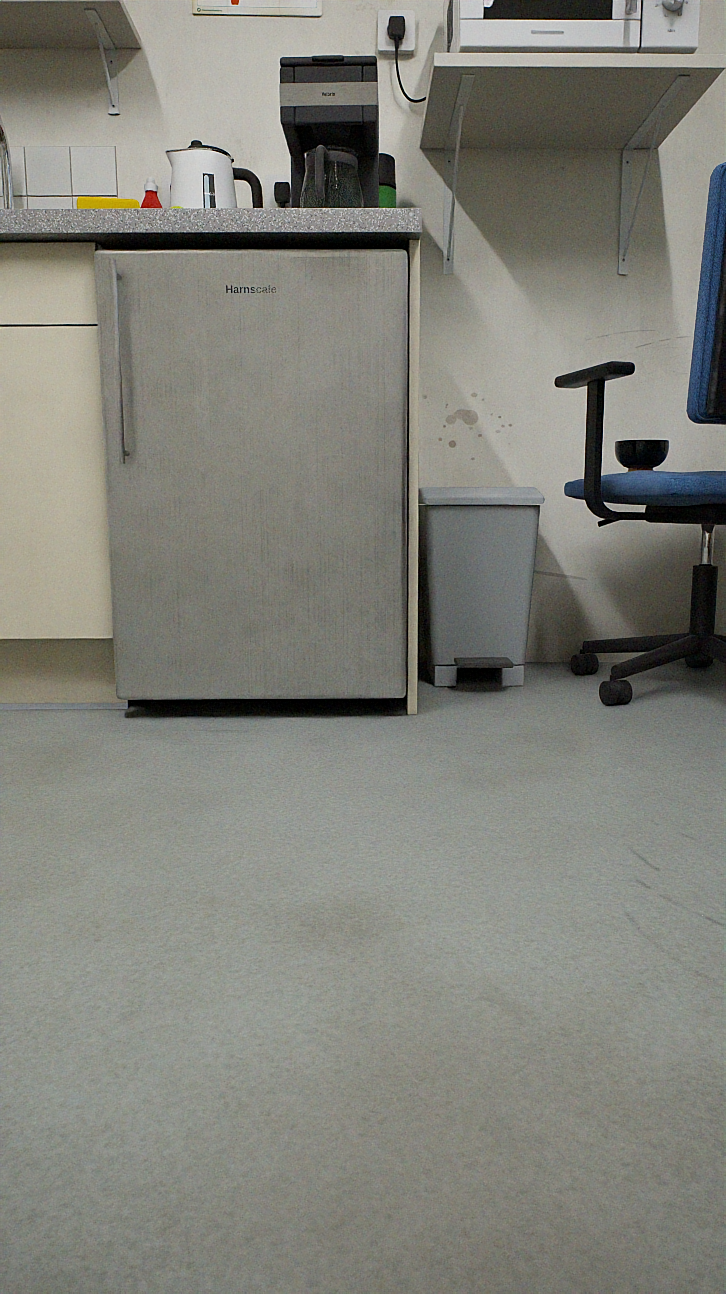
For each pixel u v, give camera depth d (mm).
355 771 1359
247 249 1541
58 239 1567
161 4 2013
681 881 961
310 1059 656
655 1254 483
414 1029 693
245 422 1585
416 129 2063
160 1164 551
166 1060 655
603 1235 496
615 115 1891
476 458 2190
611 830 1111
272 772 1355
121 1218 509
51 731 1602
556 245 2109
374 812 1179
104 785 1295
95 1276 471
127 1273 473
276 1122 589
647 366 2158
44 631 1684
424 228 2100
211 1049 668
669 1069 642
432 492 1907
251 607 1641
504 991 746
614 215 2099
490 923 867
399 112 2056
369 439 1593
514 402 2168
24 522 1650
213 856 1034
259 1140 572
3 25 1922
